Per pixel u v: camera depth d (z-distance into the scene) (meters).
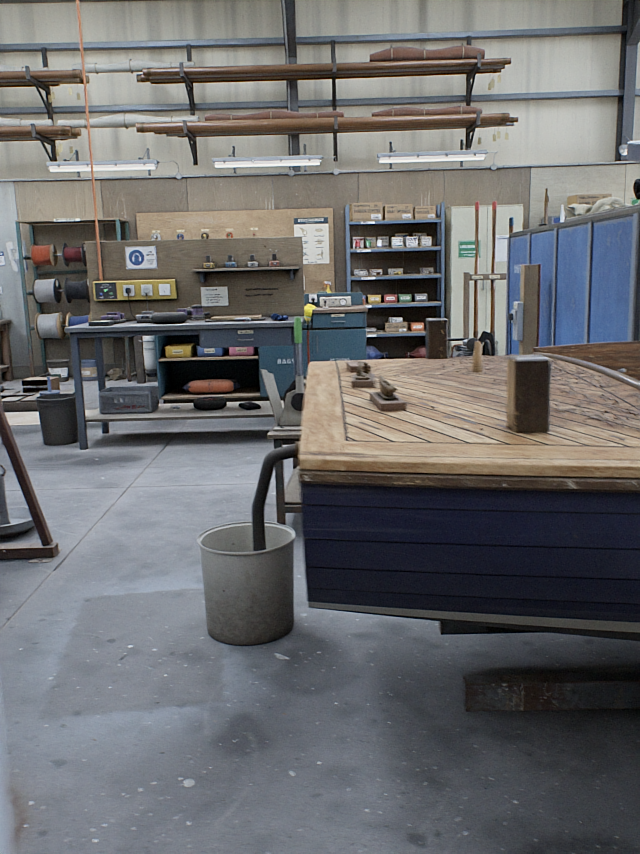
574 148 9.988
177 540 3.873
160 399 7.757
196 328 5.776
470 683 2.142
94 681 2.549
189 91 9.663
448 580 1.561
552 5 9.691
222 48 9.763
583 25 9.739
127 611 3.070
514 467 1.401
